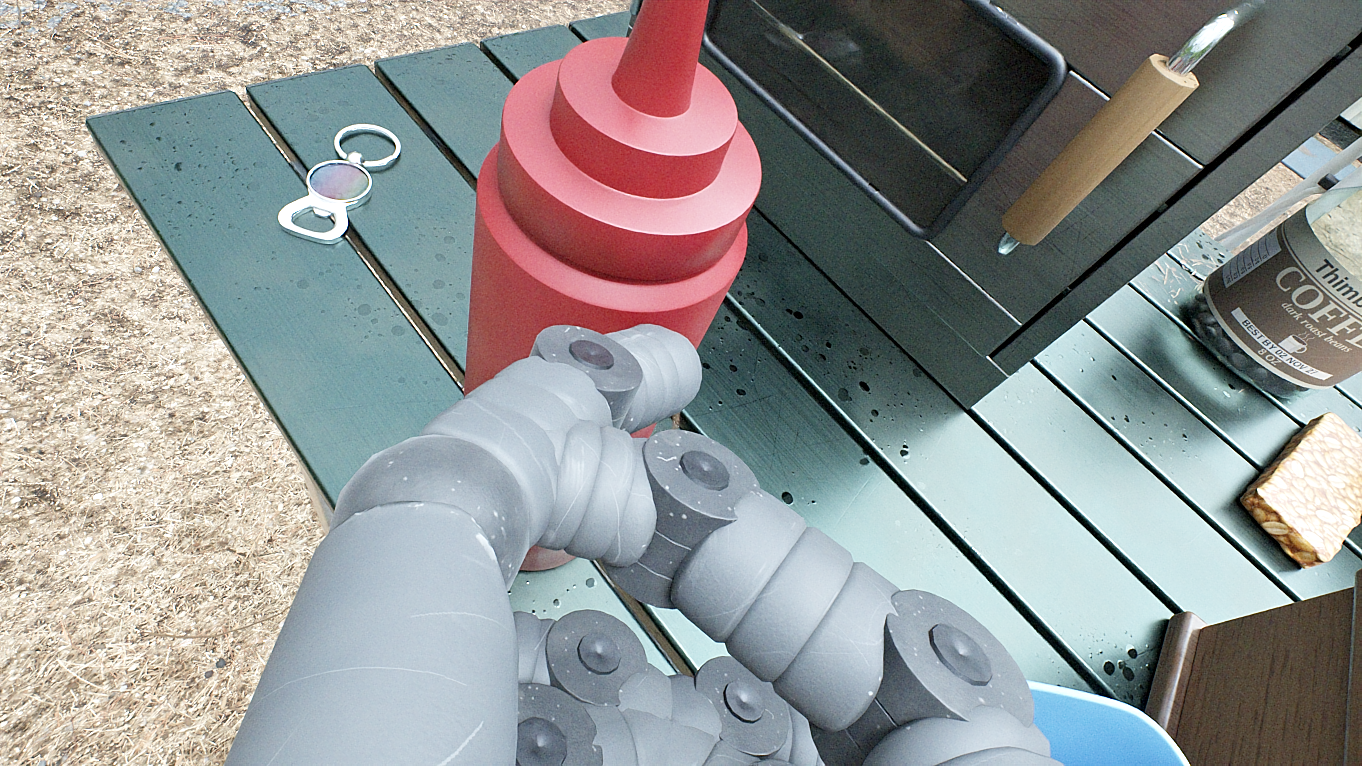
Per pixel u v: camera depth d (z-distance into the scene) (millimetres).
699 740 94
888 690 70
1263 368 422
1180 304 454
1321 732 215
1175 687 274
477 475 65
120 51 1284
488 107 376
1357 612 231
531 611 235
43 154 1116
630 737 90
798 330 345
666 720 94
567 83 110
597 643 101
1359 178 813
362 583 51
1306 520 346
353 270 293
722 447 89
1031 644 281
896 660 69
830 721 73
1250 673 254
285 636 50
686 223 113
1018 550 306
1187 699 270
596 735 88
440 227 319
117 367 958
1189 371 415
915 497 311
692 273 123
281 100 337
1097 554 317
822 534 83
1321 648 237
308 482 562
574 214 108
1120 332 418
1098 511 332
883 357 351
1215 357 431
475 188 349
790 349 336
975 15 425
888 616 73
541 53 417
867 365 344
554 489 75
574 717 89
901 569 284
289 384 257
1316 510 353
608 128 106
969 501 314
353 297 286
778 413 312
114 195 1110
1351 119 2677
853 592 75
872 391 335
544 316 125
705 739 95
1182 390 403
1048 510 323
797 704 75
